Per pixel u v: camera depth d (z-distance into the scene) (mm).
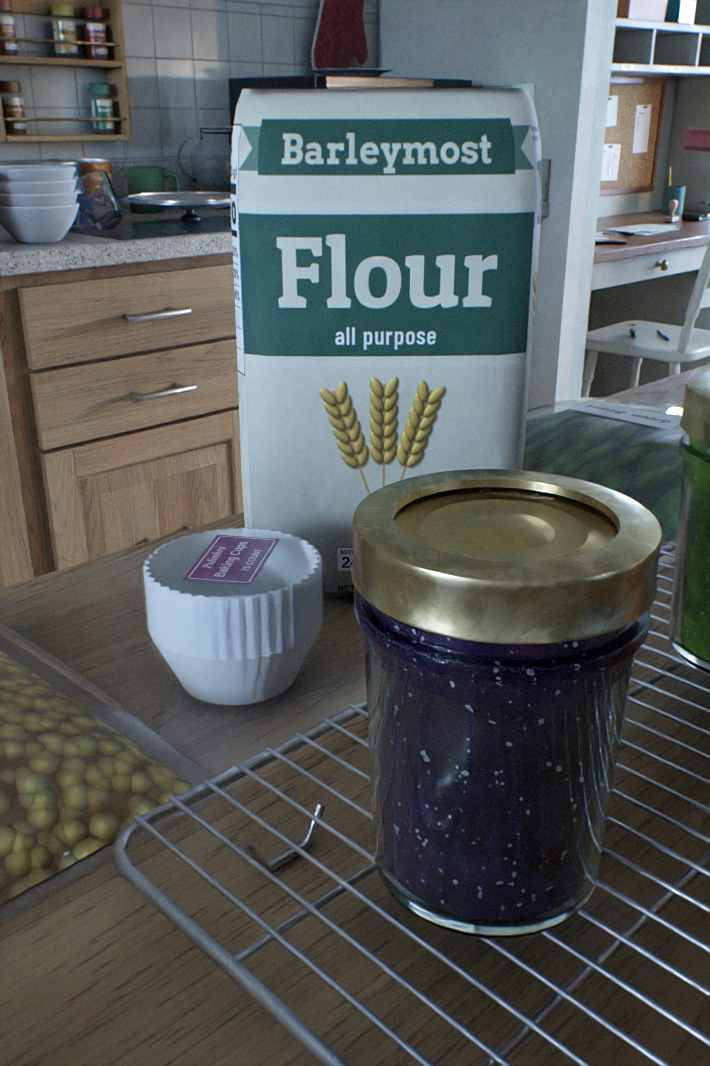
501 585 207
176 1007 257
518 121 399
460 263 406
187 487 2075
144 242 1815
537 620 209
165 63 2424
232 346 2052
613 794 336
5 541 1824
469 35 2626
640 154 3876
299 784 341
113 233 1897
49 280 1764
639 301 3793
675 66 3462
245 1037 249
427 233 401
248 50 2570
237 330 430
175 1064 242
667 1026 252
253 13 2551
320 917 261
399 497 250
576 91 2450
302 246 403
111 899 292
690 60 3561
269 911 287
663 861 307
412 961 270
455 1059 243
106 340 1850
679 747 361
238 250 411
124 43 2266
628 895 293
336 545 453
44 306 1749
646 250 3023
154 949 275
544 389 2755
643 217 3795
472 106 399
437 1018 254
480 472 268
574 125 2478
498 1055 223
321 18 2644
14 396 1779
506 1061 222
